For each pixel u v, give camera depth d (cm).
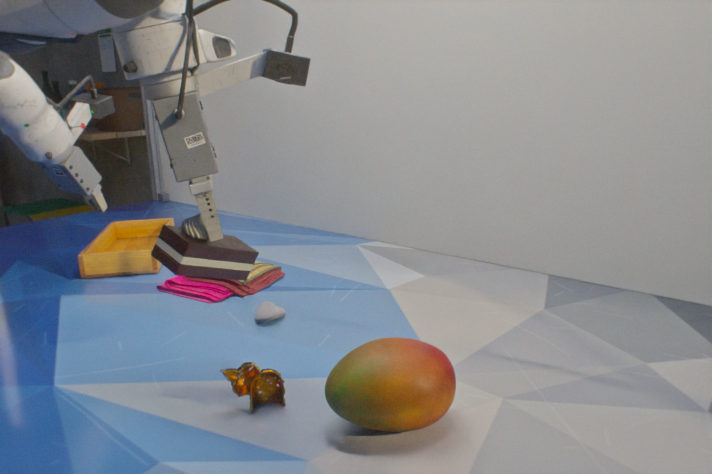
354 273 120.7
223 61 168.5
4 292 114.7
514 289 109.4
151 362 84.1
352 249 138.0
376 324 95.3
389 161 137.2
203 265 70.7
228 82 66.0
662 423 66.4
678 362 80.3
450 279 115.7
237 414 70.3
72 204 342.1
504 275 117.2
